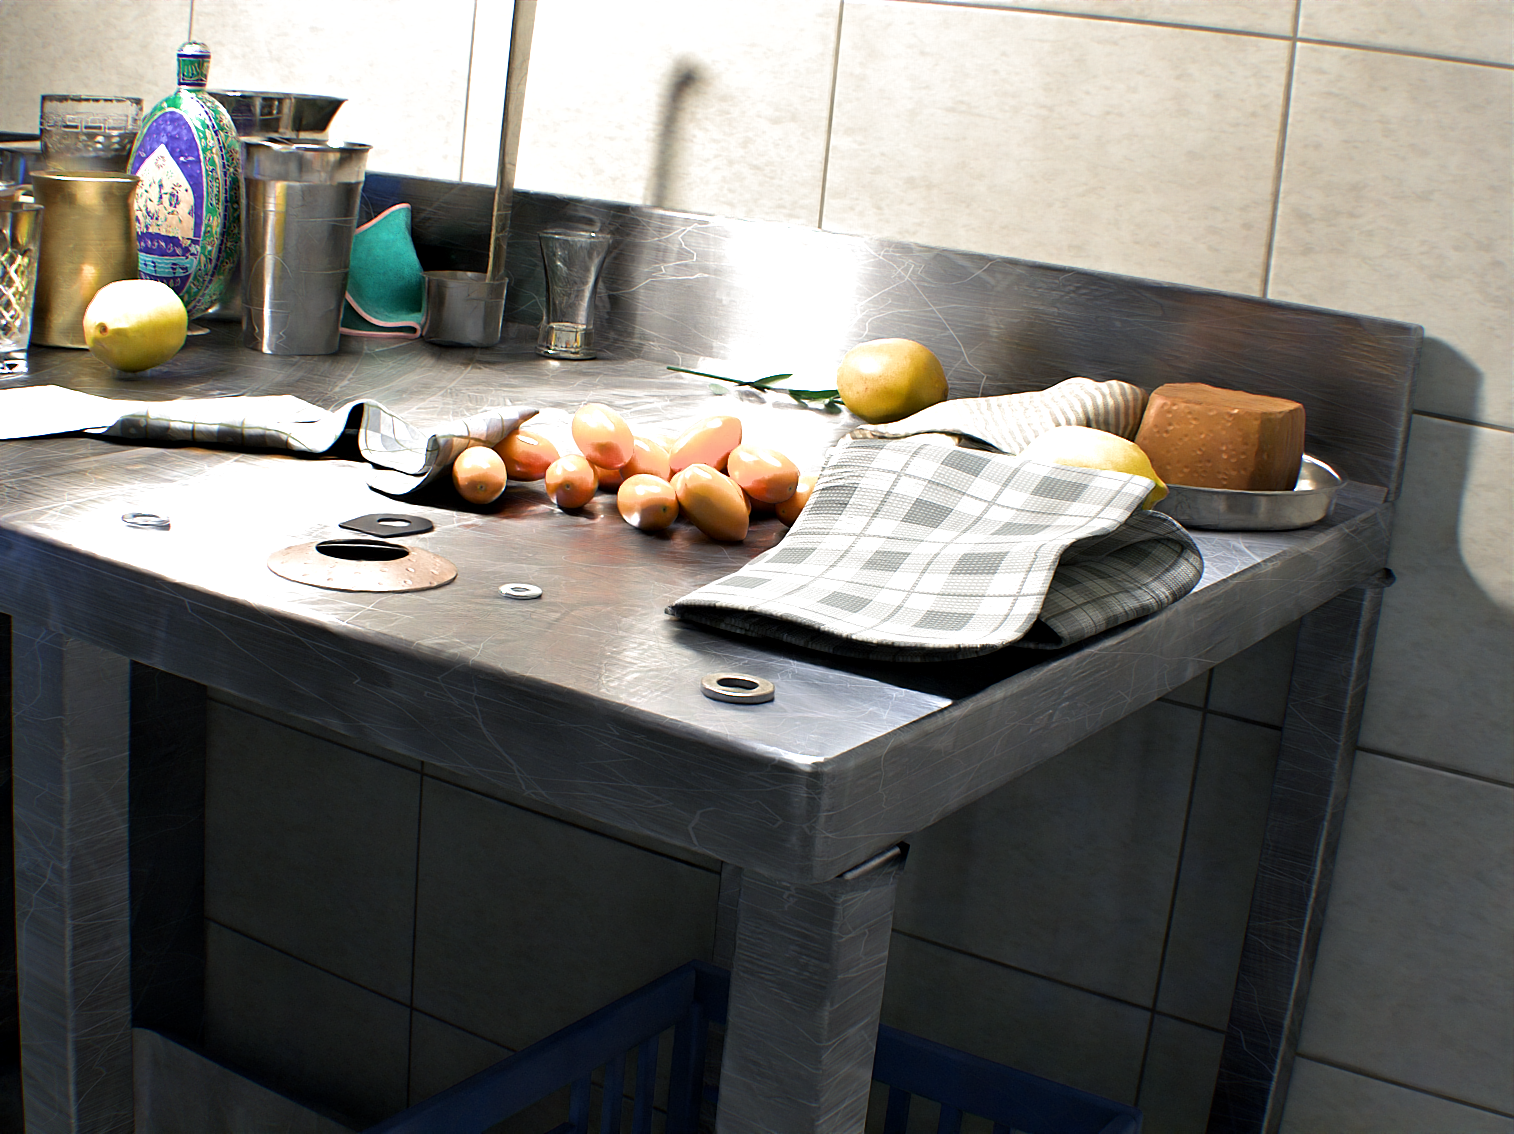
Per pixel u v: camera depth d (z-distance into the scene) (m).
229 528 0.813
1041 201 1.241
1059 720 0.751
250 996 1.731
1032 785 1.302
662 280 1.365
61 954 0.846
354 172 1.248
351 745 1.617
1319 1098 1.224
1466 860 1.155
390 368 1.243
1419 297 1.125
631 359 1.370
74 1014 0.852
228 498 0.864
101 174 1.252
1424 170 1.112
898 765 0.642
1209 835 1.241
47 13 1.700
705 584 0.799
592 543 0.847
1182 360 1.181
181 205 1.275
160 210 1.281
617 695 0.650
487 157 1.461
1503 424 1.109
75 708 0.823
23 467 0.886
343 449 0.989
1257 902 1.179
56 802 0.831
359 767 1.616
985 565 0.733
